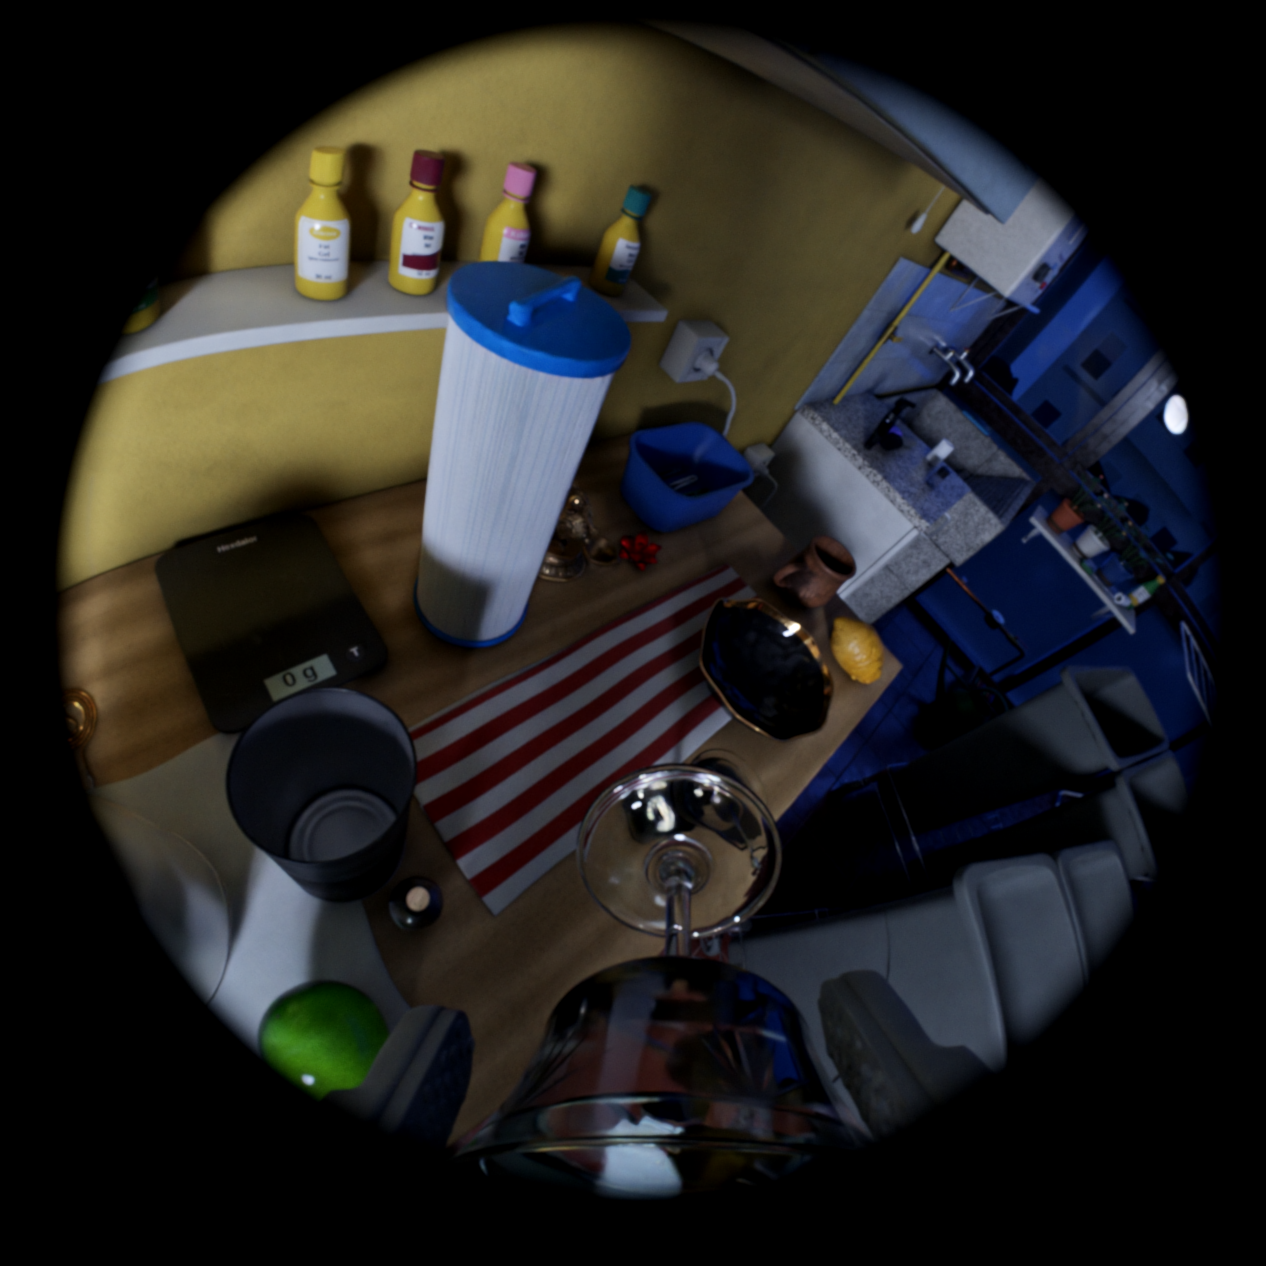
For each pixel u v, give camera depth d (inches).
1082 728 44.24
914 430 90.25
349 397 19.93
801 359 44.73
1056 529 76.85
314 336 13.53
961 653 100.66
